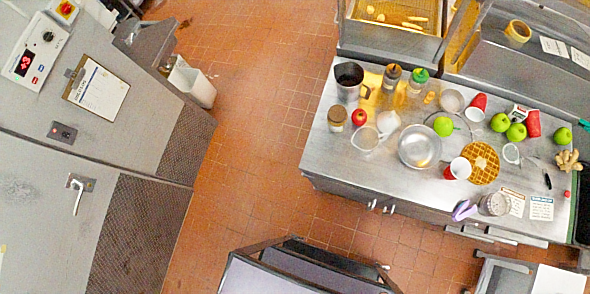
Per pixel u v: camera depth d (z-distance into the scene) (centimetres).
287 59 219.2
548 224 70.7
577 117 73.8
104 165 113.6
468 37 75.9
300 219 178.6
